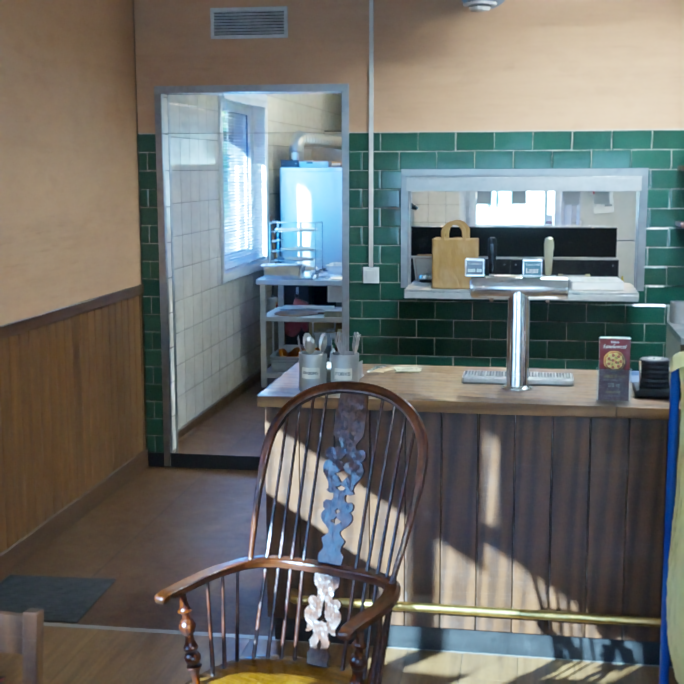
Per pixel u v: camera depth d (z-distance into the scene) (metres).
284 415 3.085
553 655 4.024
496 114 6.019
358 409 3.012
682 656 3.177
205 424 7.698
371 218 6.191
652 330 6.049
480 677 3.878
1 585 4.732
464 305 6.191
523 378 4.045
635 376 4.300
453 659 4.018
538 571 3.948
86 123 5.636
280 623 4.175
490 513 3.945
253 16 6.143
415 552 4.010
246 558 2.997
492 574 3.976
